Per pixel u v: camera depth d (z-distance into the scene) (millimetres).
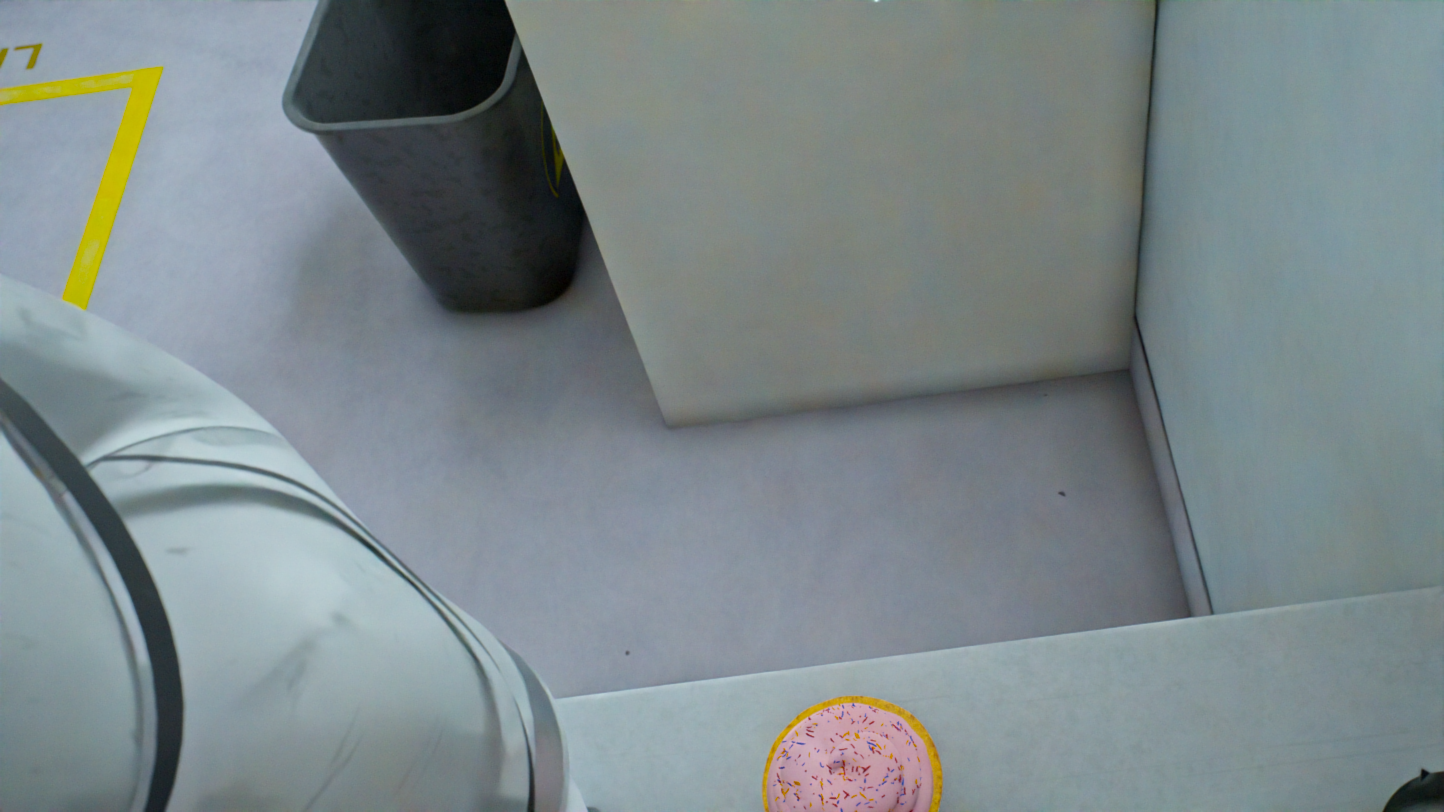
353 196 2033
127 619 226
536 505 1685
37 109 2220
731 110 1338
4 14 2379
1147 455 1644
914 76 1326
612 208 1426
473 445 1747
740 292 1544
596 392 1777
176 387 267
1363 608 542
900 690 540
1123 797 508
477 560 1647
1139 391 1665
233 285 1950
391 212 1690
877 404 1724
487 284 1813
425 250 1753
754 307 1566
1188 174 1255
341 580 239
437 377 1817
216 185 2075
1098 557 1571
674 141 1362
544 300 1853
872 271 1536
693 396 1683
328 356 1856
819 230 1478
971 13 1274
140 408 259
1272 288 1022
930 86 1337
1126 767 514
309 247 1980
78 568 180
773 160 1394
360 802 230
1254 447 1143
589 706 549
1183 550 1511
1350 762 507
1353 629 537
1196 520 1436
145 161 2121
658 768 531
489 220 1702
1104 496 1617
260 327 1898
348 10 1739
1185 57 1205
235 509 244
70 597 175
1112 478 1630
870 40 1287
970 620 1540
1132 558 1566
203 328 1907
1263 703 523
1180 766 512
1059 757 519
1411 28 696
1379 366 811
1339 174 837
